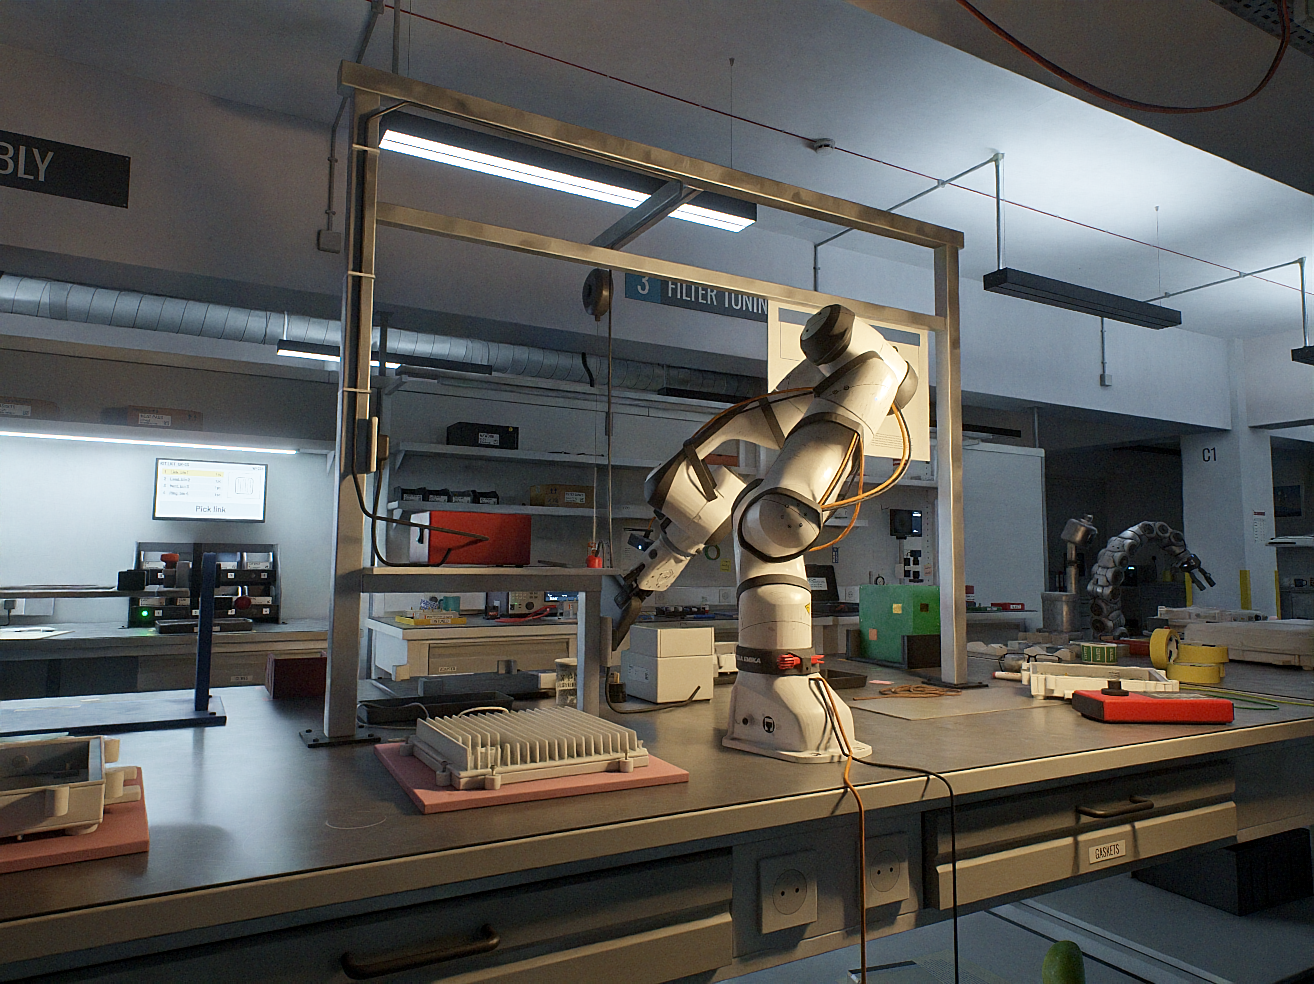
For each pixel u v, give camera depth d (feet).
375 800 3.129
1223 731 4.681
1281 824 5.075
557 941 2.844
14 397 10.591
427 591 4.393
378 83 4.456
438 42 10.962
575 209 14.974
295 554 12.739
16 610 10.963
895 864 3.582
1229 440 24.728
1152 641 7.283
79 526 11.479
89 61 11.509
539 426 14.866
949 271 6.449
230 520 12.094
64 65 11.452
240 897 2.338
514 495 14.398
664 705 5.245
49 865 2.446
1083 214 16.125
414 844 2.651
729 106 12.410
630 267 5.140
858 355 4.348
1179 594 35.435
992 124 12.864
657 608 13.792
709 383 27.891
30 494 11.249
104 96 11.646
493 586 4.563
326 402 13.102
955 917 3.473
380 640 12.639
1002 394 20.056
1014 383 20.289
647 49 11.057
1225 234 17.060
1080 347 21.598
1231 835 4.728
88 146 11.514
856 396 4.266
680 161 5.337
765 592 4.183
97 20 10.633
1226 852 7.647
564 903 2.845
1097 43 6.532
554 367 25.292
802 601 4.189
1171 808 4.518
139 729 4.395
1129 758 4.251
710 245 16.316
